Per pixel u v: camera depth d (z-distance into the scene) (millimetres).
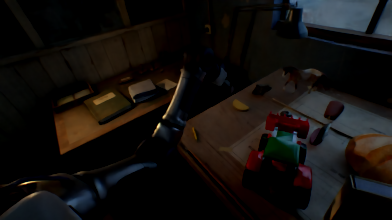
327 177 618
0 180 1494
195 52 545
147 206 1507
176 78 1523
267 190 603
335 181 606
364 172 574
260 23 1259
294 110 876
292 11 902
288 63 1220
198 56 536
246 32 1387
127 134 1223
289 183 540
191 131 838
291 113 867
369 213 412
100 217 298
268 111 892
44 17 8388
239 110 907
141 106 1272
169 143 502
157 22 1658
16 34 6353
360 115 818
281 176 538
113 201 338
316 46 1039
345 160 660
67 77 1448
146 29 1643
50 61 1345
